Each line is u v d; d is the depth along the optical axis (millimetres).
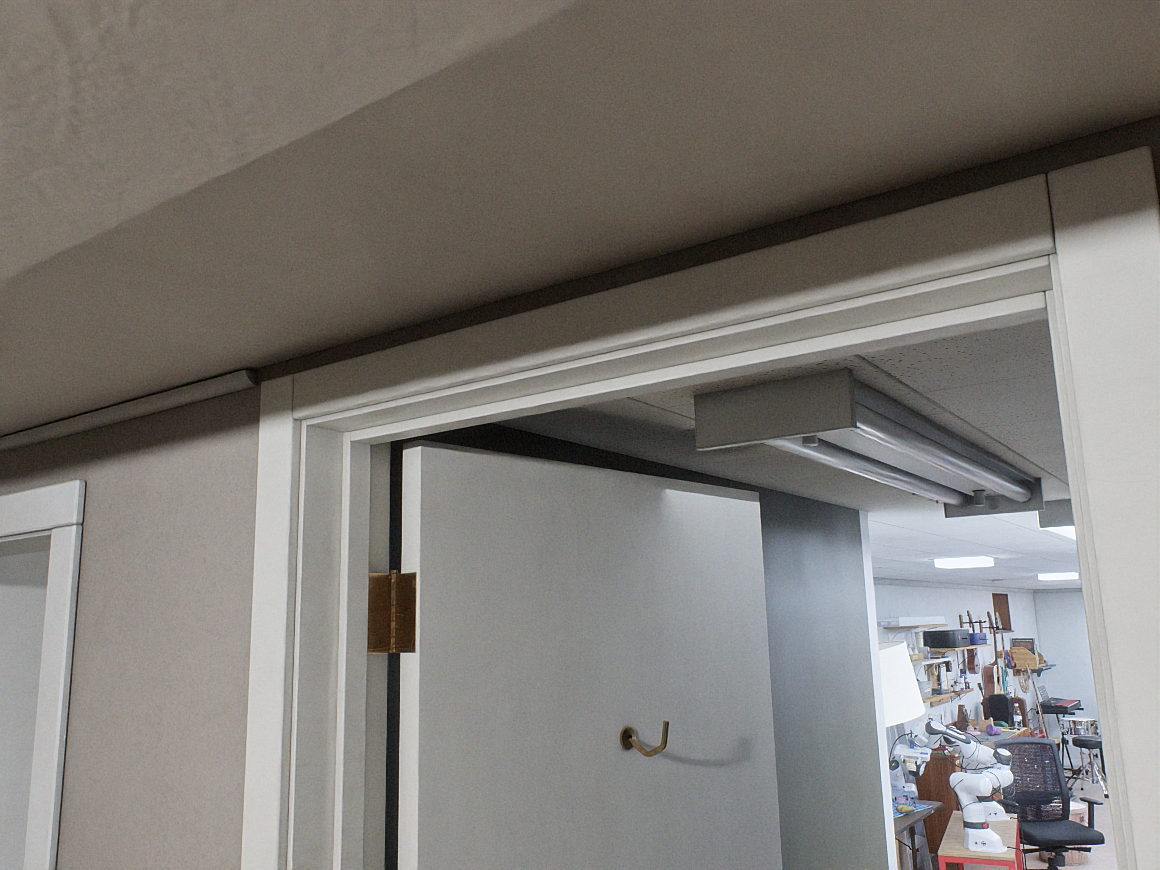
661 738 1337
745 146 606
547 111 558
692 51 504
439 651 1071
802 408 1176
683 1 463
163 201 473
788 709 2119
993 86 545
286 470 1006
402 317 920
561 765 1185
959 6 473
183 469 1147
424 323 938
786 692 2122
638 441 1577
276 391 1036
